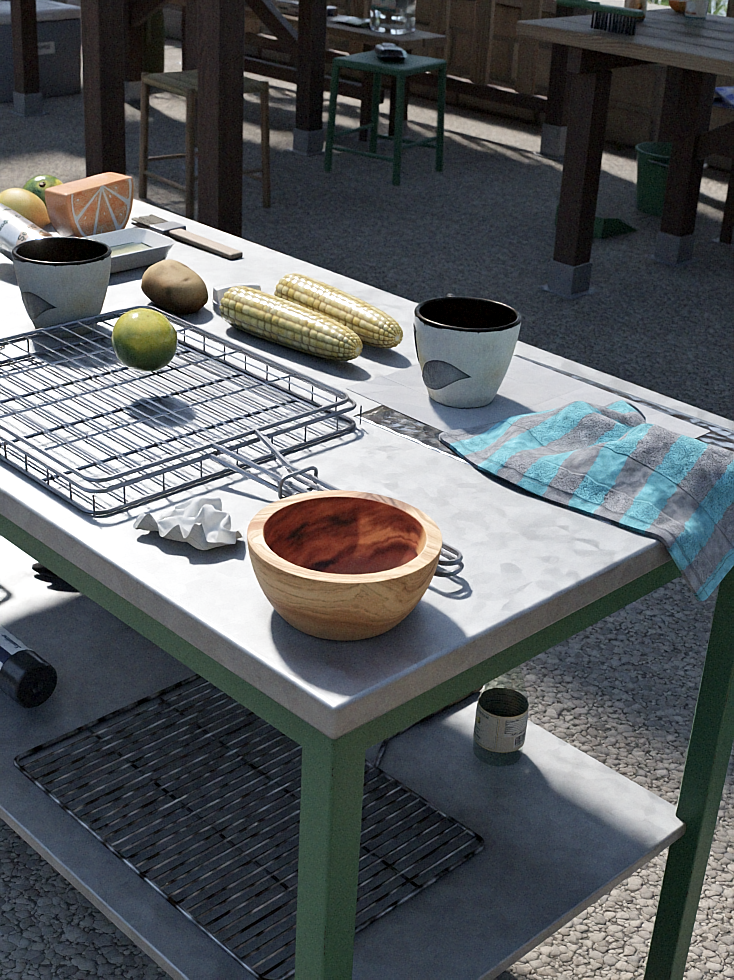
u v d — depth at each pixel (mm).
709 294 4176
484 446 1291
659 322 3921
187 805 1493
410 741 1624
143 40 6659
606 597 1192
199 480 1206
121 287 1667
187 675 1721
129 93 6260
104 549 1096
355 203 4898
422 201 4968
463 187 5180
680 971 1617
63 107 6124
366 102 5691
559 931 1775
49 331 1455
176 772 1550
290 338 1480
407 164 5462
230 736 1615
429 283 4129
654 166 4870
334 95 5170
